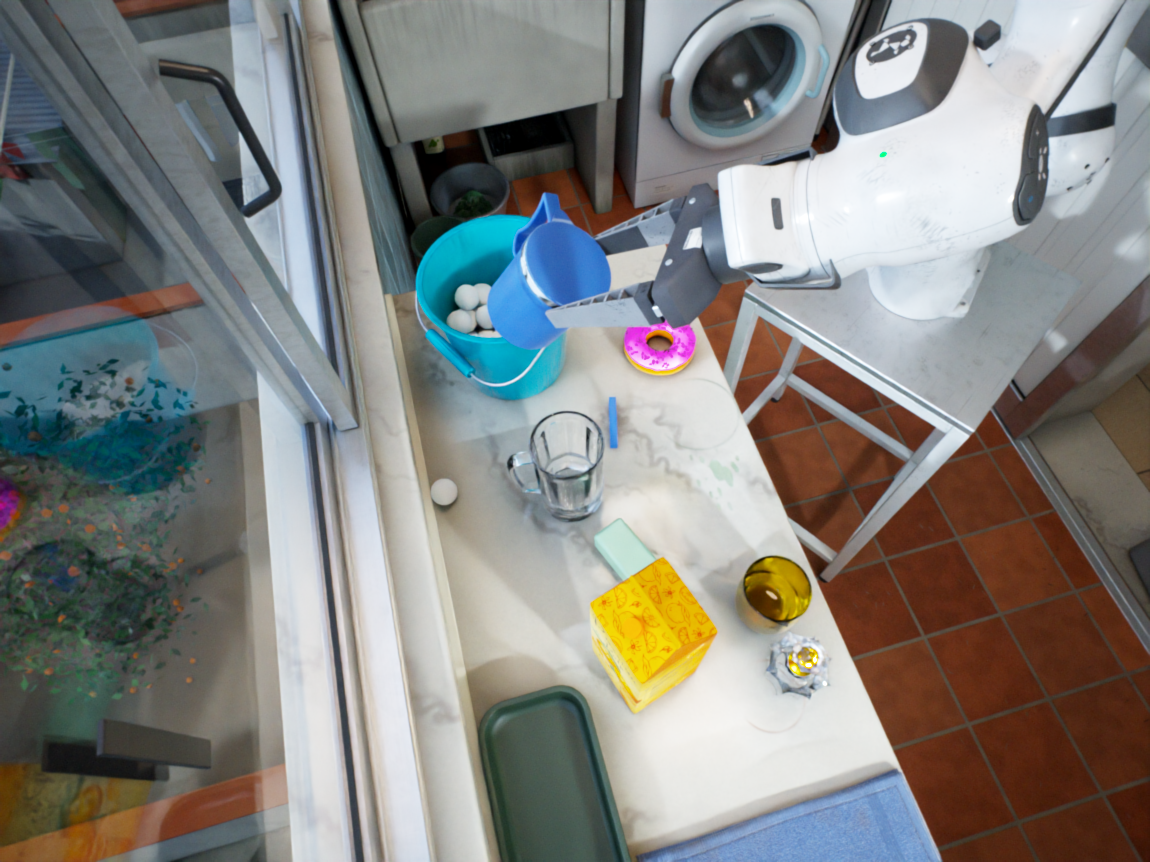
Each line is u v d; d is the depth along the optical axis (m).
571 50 1.787
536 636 0.868
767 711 0.820
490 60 1.752
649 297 0.546
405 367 1.055
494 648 0.863
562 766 0.796
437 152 2.468
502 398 1.024
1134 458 1.891
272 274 0.674
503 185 2.317
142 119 0.496
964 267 1.077
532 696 0.807
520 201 2.403
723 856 0.744
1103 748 1.567
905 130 0.453
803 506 1.855
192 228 0.602
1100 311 1.572
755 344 2.100
